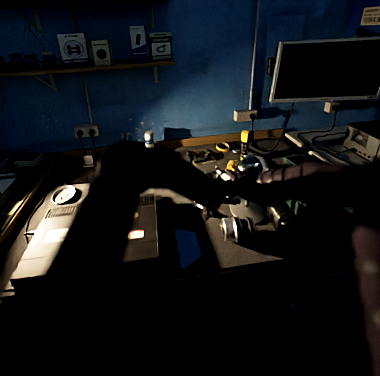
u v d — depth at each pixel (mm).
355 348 1008
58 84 1231
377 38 843
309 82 935
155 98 1323
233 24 1230
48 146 1348
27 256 710
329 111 1445
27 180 1093
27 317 227
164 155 384
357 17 1202
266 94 1399
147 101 1324
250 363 982
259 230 818
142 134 1393
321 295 984
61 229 801
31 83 1213
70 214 866
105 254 252
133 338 938
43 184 1133
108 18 1148
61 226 814
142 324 876
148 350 900
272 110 1442
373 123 1213
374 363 223
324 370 950
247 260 717
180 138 1434
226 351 1022
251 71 1335
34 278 653
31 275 652
